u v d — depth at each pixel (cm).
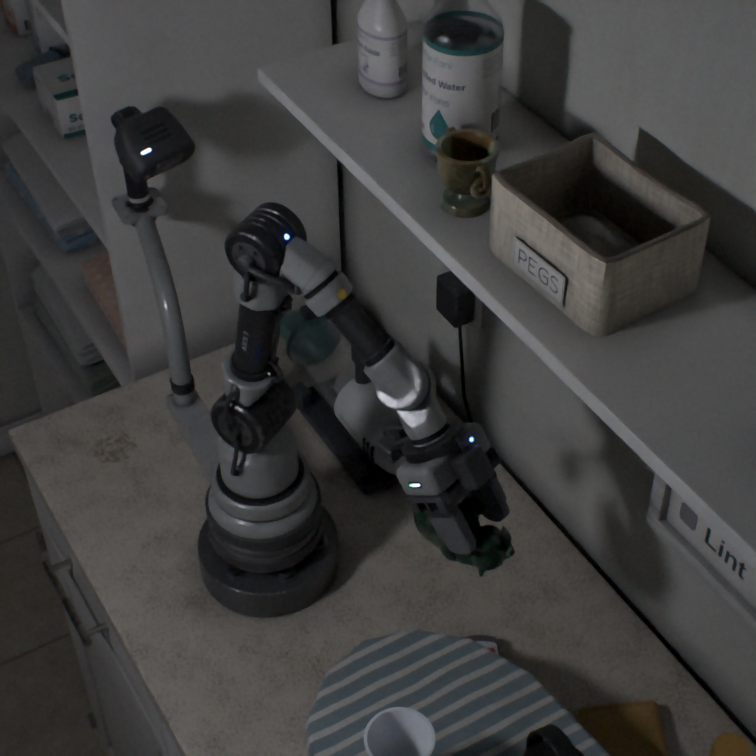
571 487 174.1
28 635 275.8
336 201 203.6
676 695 159.2
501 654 163.7
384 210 193.7
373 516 180.0
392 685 147.5
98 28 165.8
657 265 120.4
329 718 144.5
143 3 166.9
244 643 165.2
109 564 174.5
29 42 229.5
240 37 177.3
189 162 185.0
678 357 119.7
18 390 304.9
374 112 149.5
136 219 174.8
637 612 170.7
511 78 151.1
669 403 115.4
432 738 132.2
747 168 121.8
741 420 113.8
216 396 197.2
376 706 145.6
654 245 118.2
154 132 164.0
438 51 131.9
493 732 143.1
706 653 159.3
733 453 111.0
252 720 157.3
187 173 186.0
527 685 147.4
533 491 184.3
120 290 192.1
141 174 163.1
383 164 142.1
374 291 207.7
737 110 120.1
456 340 188.3
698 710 157.7
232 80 180.7
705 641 158.5
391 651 150.8
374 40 146.7
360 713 145.0
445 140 133.4
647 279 120.8
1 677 268.4
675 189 132.2
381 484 183.0
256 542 160.7
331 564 169.3
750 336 121.6
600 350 120.4
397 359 136.4
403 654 150.5
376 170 141.3
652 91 129.8
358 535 177.6
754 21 114.2
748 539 104.3
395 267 197.6
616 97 135.2
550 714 144.7
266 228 133.4
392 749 138.2
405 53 148.9
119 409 195.4
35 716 261.8
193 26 172.6
